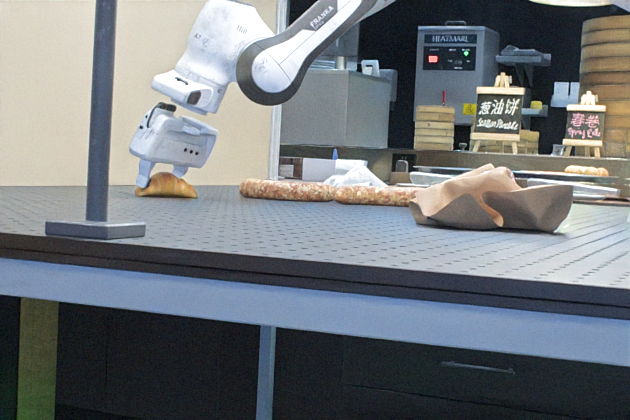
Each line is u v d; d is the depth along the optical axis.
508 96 3.498
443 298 0.740
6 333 1.929
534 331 0.727
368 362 2.994
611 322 0.709
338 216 1.406
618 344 0.707
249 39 1.705
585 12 5.902
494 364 2.843
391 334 0.764
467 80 5.827
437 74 5.898
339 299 0.778
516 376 2.819
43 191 1.693
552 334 0.723
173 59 2.332
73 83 1.996
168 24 2.303
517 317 0.731
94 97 0.877
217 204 1.565
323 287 0.772
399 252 0.882
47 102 1.926
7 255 0.872
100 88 0.876
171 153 1.702
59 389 3.442
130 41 2.168
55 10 1.931
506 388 2.830
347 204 1.806
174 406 3.260
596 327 0.712
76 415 3.498
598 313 0.702
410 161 3.548
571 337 0.718
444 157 3.509
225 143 2.583
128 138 2.183
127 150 2.183
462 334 0.745
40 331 2.010
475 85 5.808
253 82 1.608
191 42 1.686
